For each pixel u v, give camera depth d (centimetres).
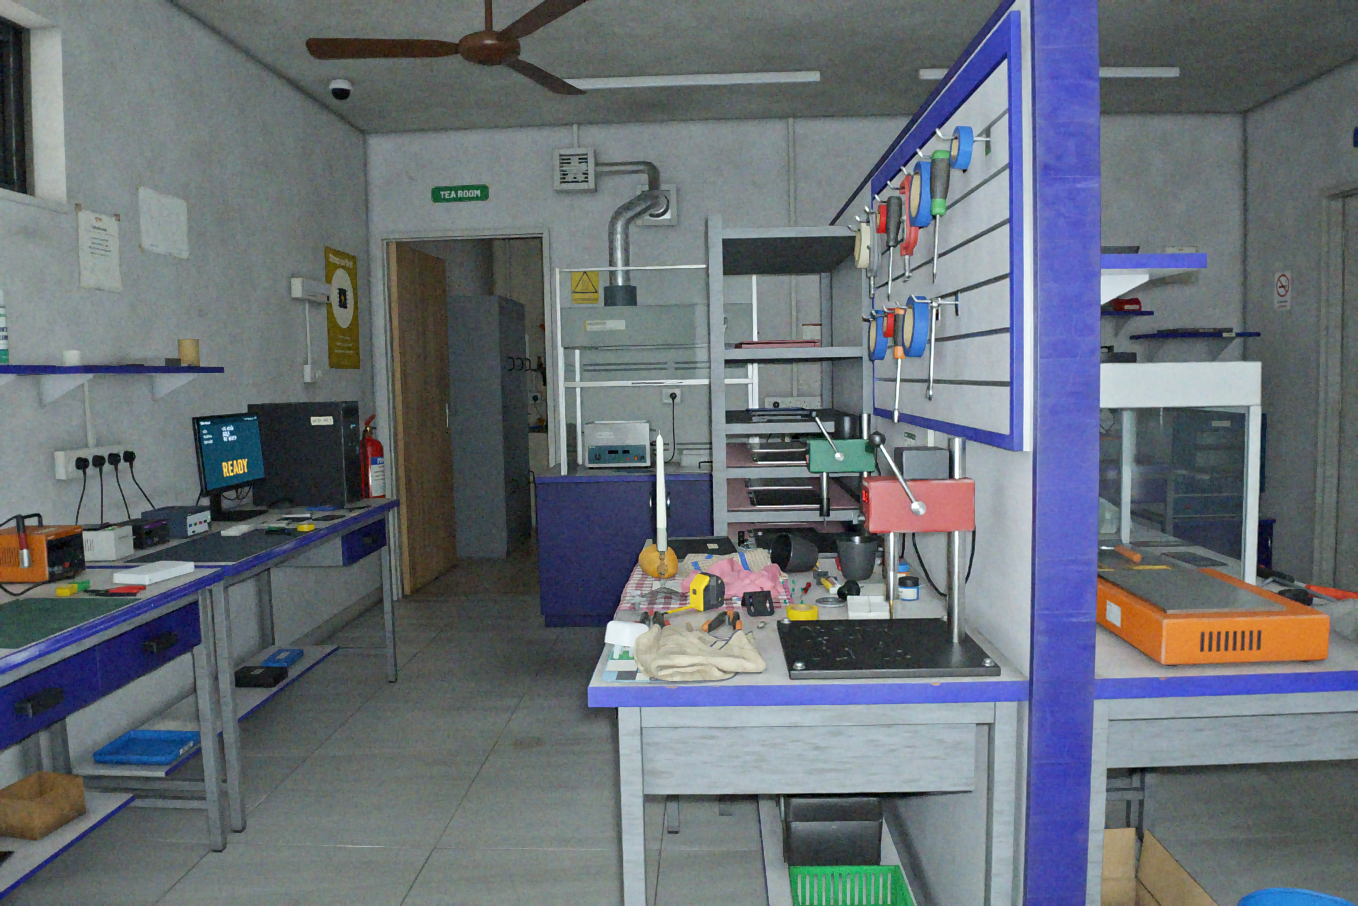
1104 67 420.3
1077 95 122.2
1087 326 124.5
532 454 776.0
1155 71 419.6
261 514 343.3
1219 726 142.4
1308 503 449.6
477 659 417.4
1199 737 142.7
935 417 177.1
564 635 454.5
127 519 297.3
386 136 513.9
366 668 406.2
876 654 140.3
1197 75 431.7
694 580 175.2
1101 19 361.8
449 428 621.2
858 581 196.0
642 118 501.0
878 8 351.2
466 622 482.2
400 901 221.2
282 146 412.7
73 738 267.0
